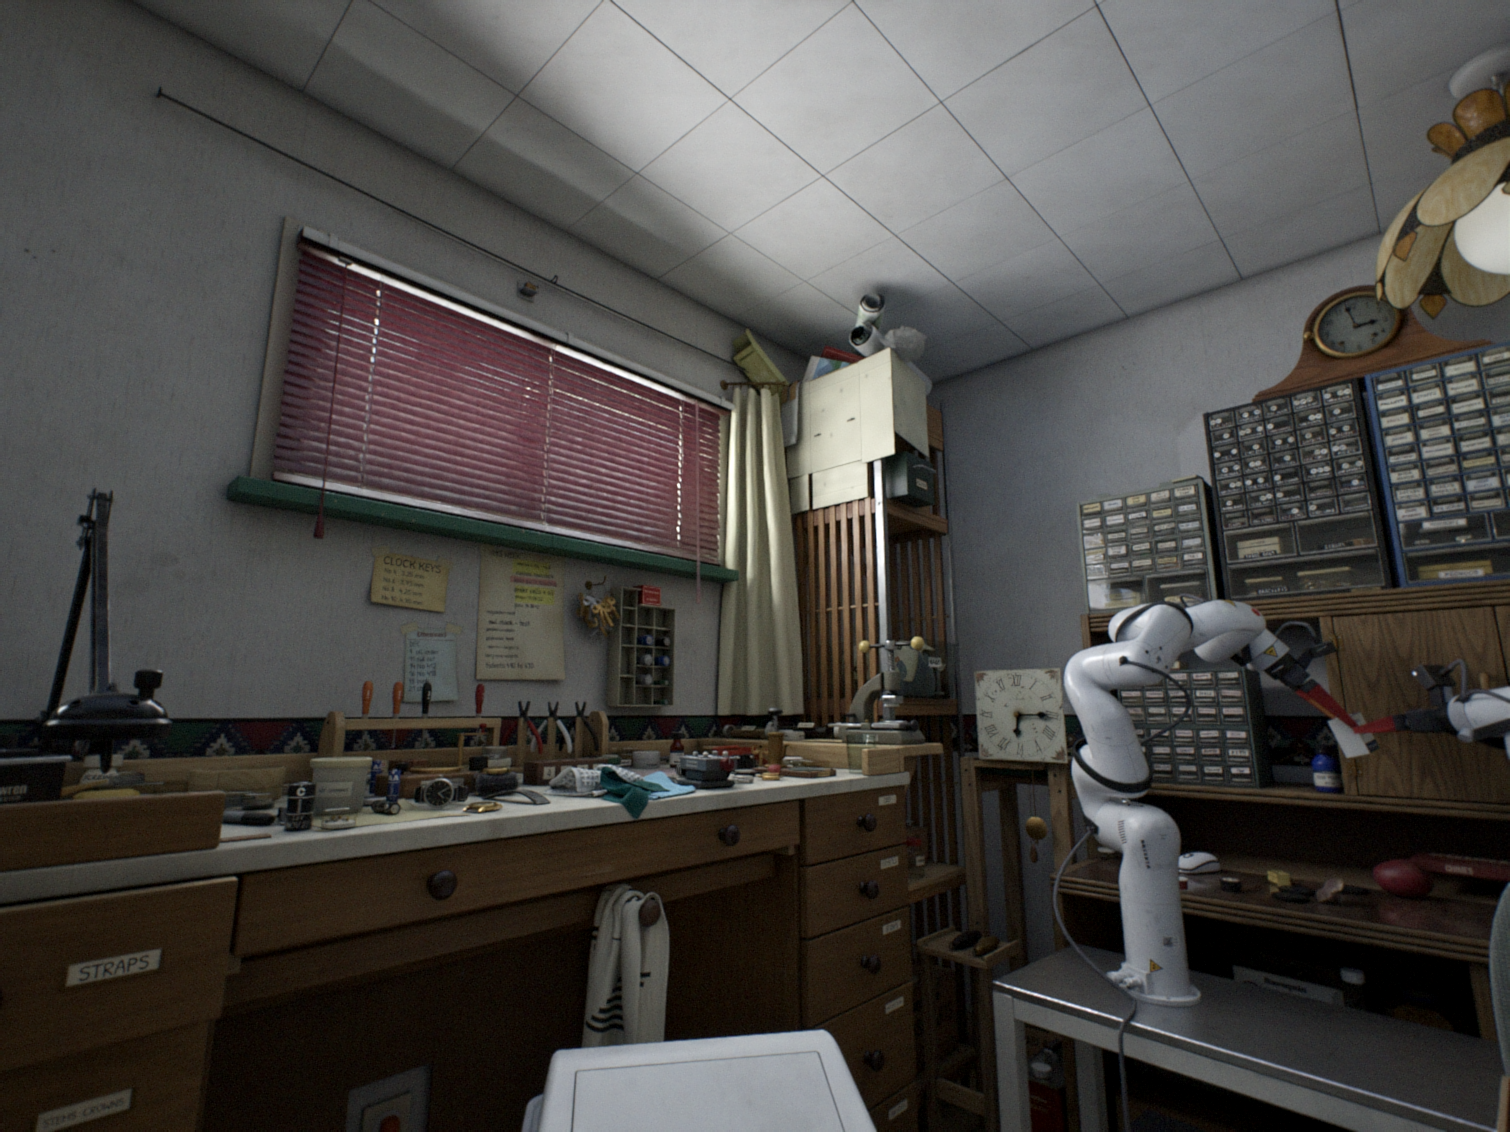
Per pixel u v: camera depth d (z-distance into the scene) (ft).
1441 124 4.658
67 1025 1.926
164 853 2.202
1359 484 5.515
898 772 5.031
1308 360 5.855
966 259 6.658
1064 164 5.498
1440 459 5.178
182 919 2.122
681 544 6.567
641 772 5.049
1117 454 7.549
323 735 4.301
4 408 3.637
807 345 8.233
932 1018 5.983
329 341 4.654
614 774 3.684
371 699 4.386
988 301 7.343
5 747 2.678
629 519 6.174
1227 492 6.032
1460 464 5.285
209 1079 3.815
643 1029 3.235
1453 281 5.105
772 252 6.557
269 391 4.456
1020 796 7.753
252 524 4.334
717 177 5.632
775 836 4.115
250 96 4.635
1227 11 4.290
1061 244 6.443
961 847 8.124
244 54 4.579
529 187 5.744
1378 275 4.756
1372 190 5.842
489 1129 4.792
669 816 3.627
